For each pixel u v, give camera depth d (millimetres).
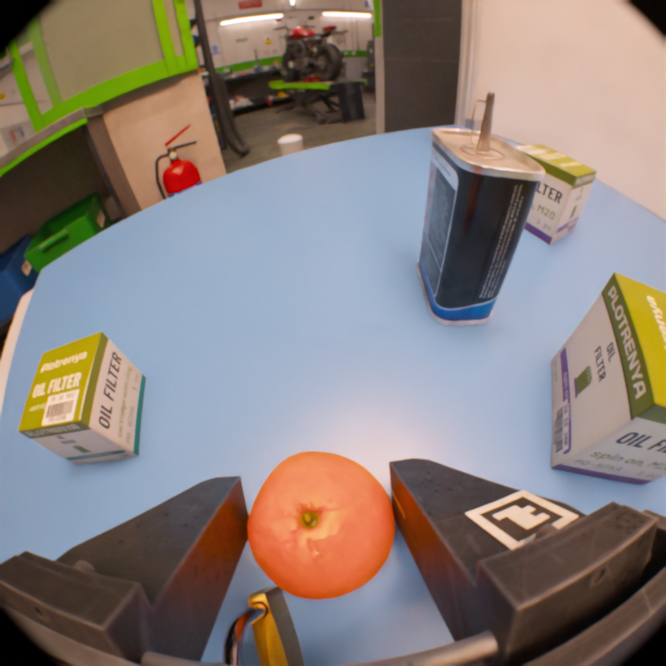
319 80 3700
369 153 426
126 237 321
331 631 86
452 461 134
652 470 88
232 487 91
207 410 161
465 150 132
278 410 159
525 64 374
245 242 272
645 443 78
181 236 297
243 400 164
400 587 98
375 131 3182
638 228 279
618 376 89
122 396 143
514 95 441
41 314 240
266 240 271
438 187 153
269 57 5030
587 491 110
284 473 96
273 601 85
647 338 79
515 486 121
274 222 293
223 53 4477
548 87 372
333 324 197
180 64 683
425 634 82
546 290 206
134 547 50
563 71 325
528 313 192
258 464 140
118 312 224
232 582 101
